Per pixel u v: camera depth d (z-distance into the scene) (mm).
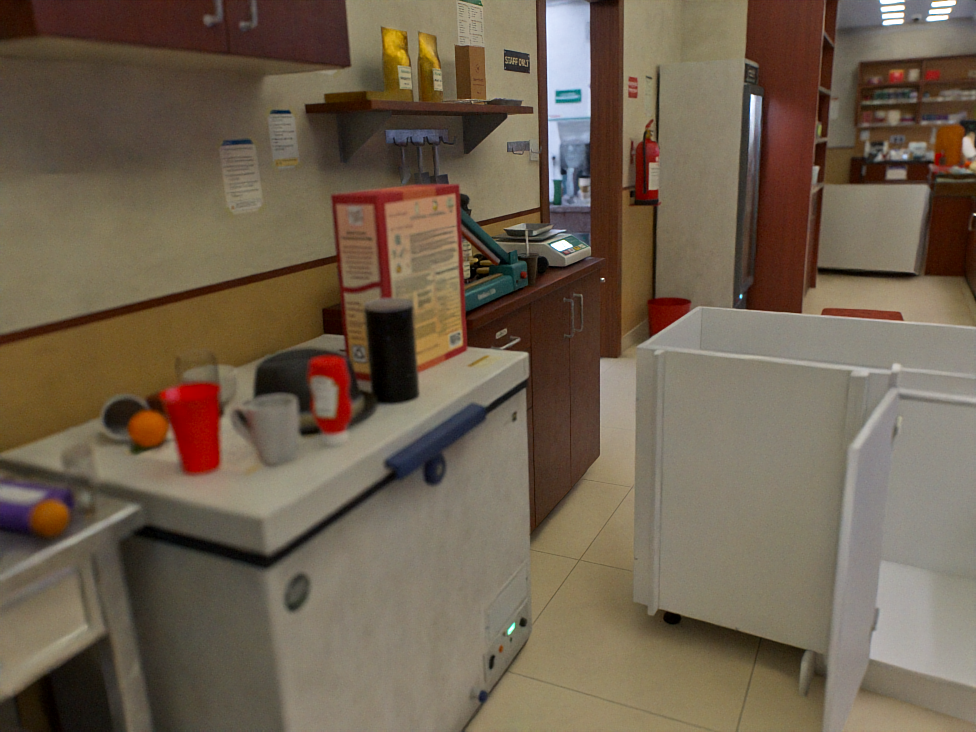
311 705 1281
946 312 5741
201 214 1842
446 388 1686
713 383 1893
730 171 5086
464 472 1700
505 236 2872
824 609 1896
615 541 2701
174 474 1294
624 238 4848
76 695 1502
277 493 1207
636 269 5147
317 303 2252
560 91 7650
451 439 1552
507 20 3161
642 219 5167
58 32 1211
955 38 10608
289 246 2124
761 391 1838
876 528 1684
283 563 1187
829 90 6333
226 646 1250
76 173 1550
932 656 1883
